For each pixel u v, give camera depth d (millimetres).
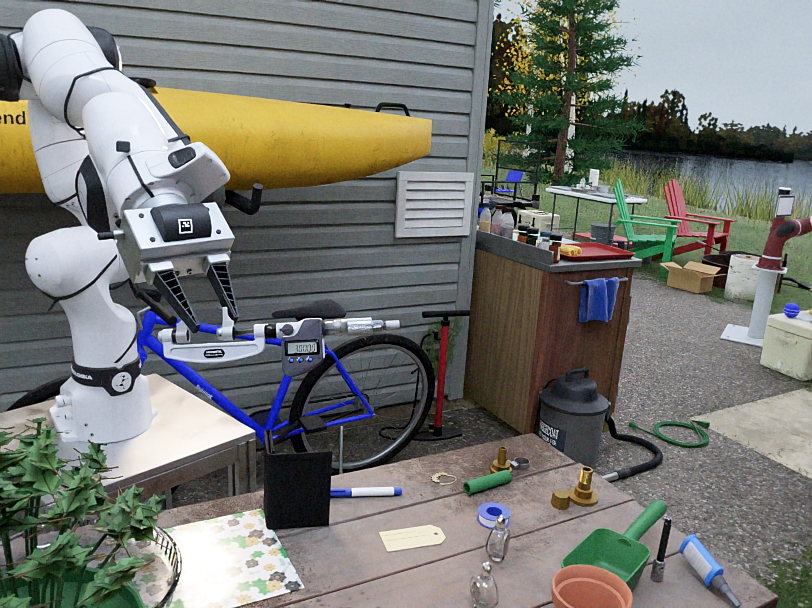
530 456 1248
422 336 3257
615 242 7987
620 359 3235
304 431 2502
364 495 1078
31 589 556
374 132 2238
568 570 806
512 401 3171
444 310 3278
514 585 887
